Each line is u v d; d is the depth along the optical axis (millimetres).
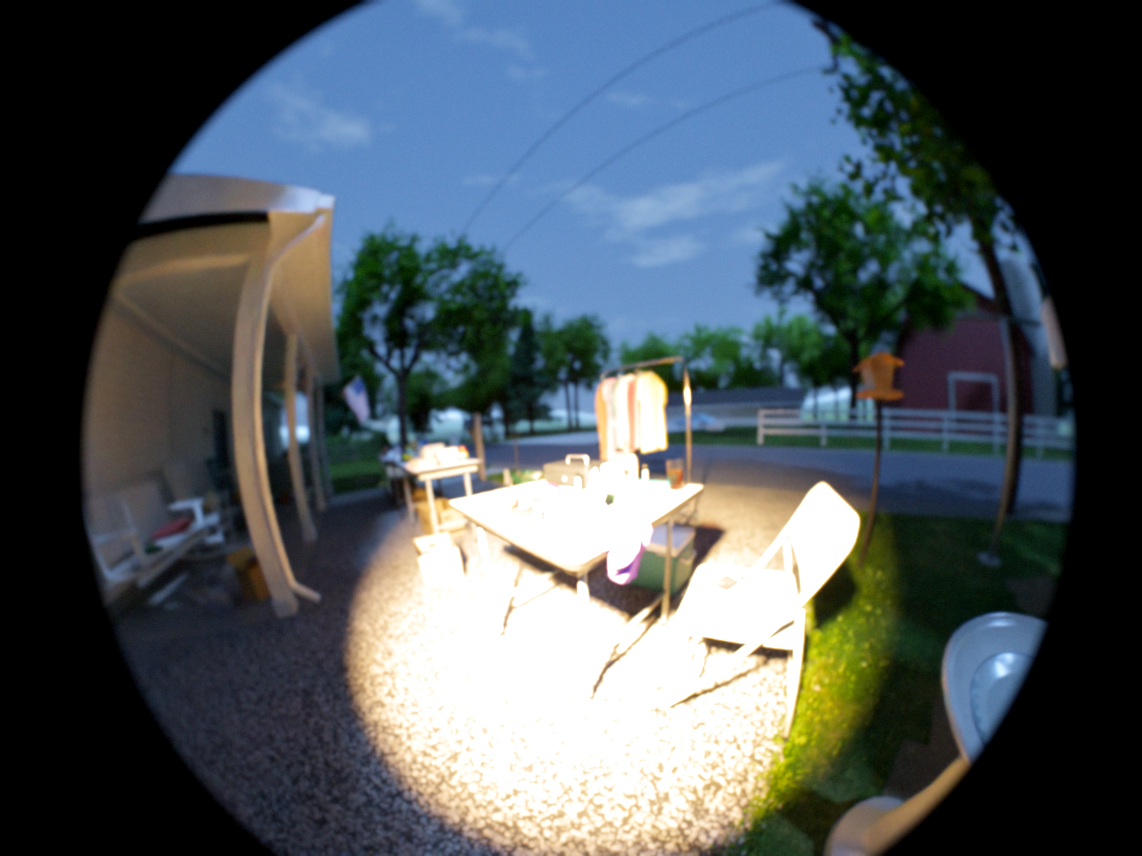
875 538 1413
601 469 1282
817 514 636
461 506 1047
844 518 467
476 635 1169
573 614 1350
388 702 673
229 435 2586
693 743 548
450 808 330
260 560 894
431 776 422
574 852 239
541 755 562
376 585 1526
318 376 3674
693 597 778
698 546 2004
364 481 5897
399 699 703
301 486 2073
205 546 1295
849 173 1099
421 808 302
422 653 992
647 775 467
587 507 941
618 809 365
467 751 547
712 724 603
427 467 2114
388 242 6800
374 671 810
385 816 233
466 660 991
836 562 401
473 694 804
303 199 675
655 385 2500
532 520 760
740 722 575
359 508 3456
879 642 609
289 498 3998
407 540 2365
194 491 1420
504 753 560
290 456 1977
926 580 747
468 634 1172
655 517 812
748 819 238
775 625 484
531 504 785
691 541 1548
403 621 1205
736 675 788
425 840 204
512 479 4013
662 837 258
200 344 1147
